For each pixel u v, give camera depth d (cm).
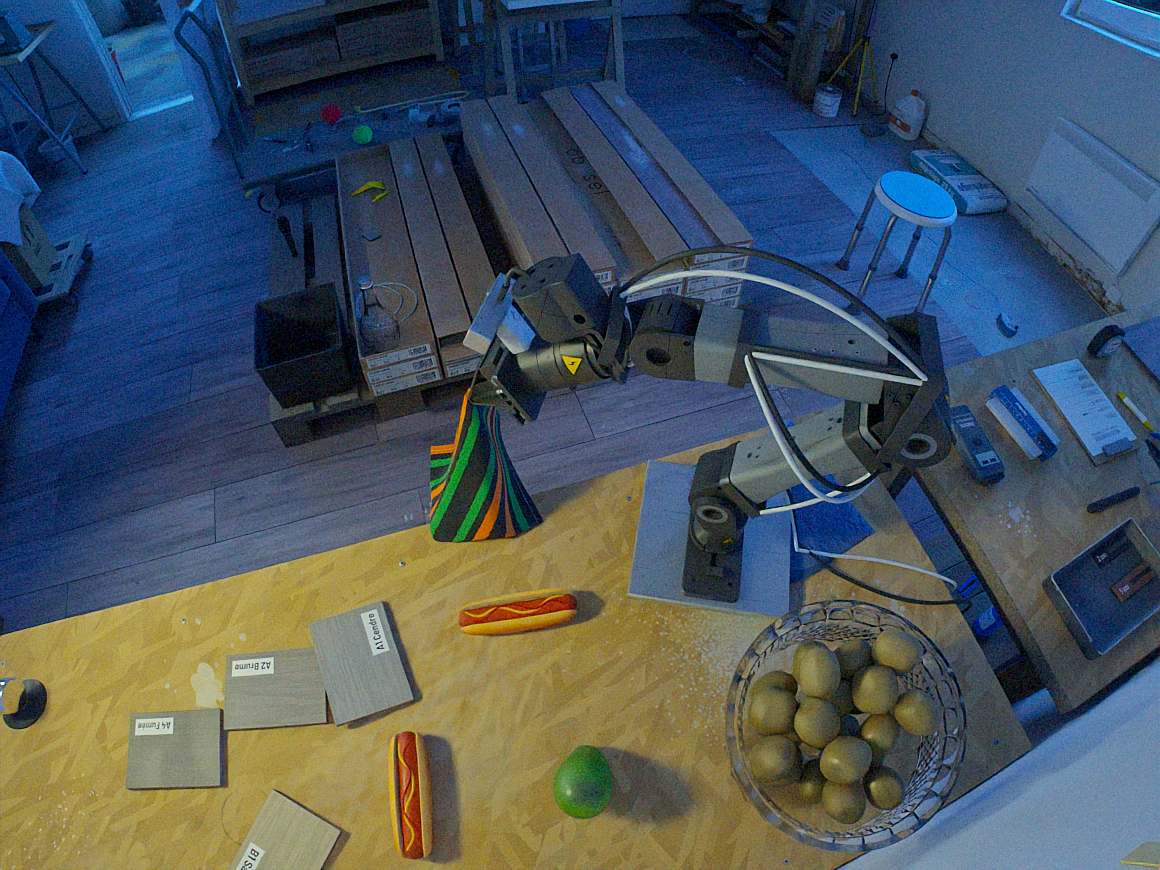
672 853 63.6
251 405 208.3
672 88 349.5
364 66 362.5
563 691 75.1
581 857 63.5
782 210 275.1
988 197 278.8
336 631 77.4
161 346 226.2
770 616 79.2
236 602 80.8
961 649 76.6
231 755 68.5
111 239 272.9
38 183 318.1
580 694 74.9
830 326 55.4
